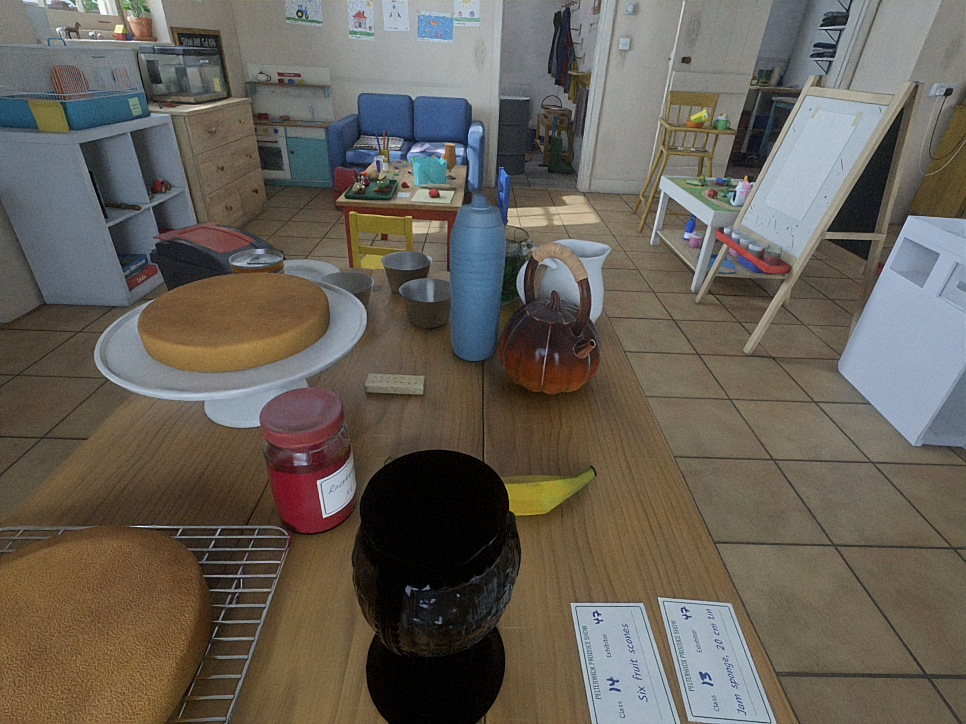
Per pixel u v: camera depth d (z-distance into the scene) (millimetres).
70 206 2186
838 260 2313
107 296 2405
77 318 2313
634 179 4900
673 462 561
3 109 2084
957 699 1080
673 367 2193
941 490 1622
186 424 577
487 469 309
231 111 3270
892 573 1344
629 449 576
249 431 572
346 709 338
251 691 344
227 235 1896
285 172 4509
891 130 1921
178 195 2882
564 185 5151
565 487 488
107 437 552
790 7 6776
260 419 411
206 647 353
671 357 2267
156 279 2635
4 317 2241
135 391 462
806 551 1391
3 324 2235
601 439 589
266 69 4368
